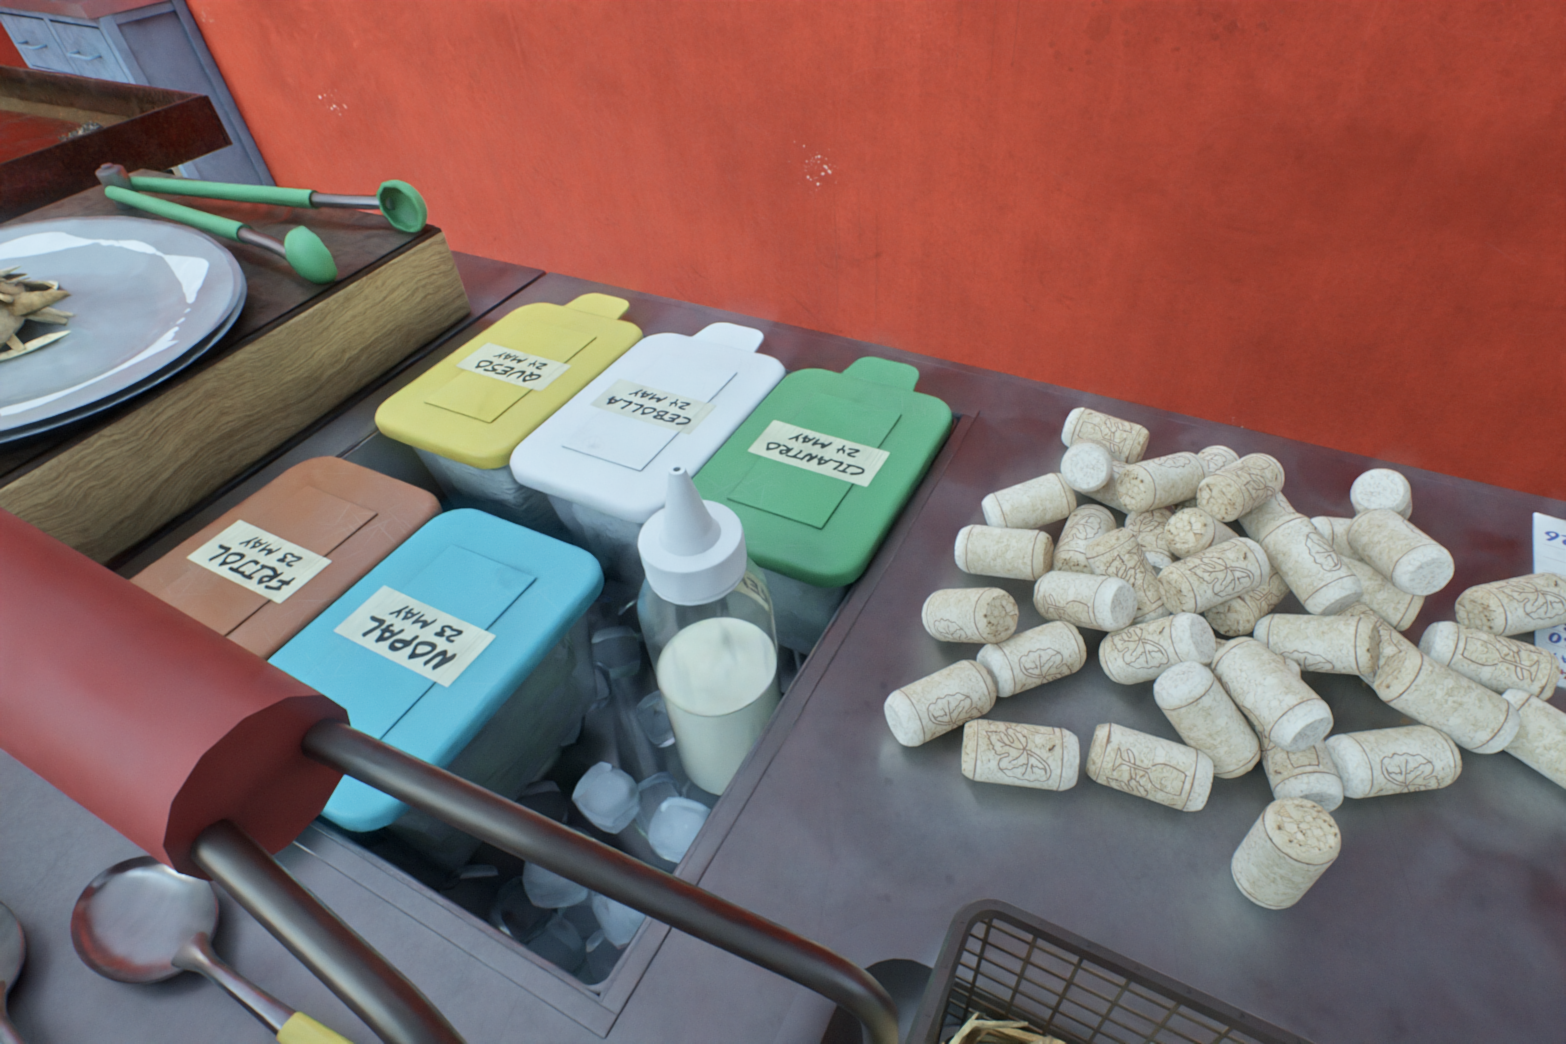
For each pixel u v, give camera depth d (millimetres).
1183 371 1451
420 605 403
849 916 304
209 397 479
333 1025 286
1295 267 1254
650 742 499
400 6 1890
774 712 369
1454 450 1295
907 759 348
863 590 415
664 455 480
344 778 339
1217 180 1236
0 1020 280
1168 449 482
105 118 977
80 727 105
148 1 2235
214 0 2235
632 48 1633
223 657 114
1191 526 383
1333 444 1390
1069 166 1337
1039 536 393
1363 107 1092
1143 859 313
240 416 498
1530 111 1010
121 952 305
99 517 445
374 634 391
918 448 473
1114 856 314
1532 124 1016
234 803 109
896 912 304
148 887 321
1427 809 321
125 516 456
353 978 97
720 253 1848
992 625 353
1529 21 963
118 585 124
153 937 310
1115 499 437
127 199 615
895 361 562
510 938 305
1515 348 1170
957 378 544
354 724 356
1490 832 313
